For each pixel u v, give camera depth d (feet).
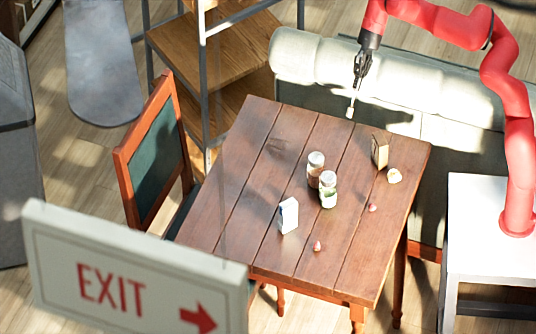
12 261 17.597
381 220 14.614
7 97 16.163
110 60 7.446
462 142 15.898
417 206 16.700
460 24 13.749
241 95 18.640
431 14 14.200
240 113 15.819
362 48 14.253
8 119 16.337
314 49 15.849
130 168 14.958
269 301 17.260
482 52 20.617
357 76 14.326
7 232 17.305
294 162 15.246
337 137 15.521
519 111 13.910
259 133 15.580
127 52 7.522
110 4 7.803
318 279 14.044
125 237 5.198
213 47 18.152
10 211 17.129
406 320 17.023
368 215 14.668
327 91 16.235
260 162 15.251
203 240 14.438
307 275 14.084
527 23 21.090
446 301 14.783
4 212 17.112
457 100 15.342
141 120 15.100
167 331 5.340
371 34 14.223
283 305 16.945
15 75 16.559
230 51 18.092
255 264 14.196
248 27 18.438
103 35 7.590
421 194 16.573
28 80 16.781
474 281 14.578
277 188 14.965
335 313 17.113
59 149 19.231
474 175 15.457
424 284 17.430
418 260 17.716
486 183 15.366
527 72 20.285
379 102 16.035
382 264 14.178
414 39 20.845
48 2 20.886
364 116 16.240
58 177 18.841
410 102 15.587
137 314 5.354
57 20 21.251
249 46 18.160
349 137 15.521
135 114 7.167
